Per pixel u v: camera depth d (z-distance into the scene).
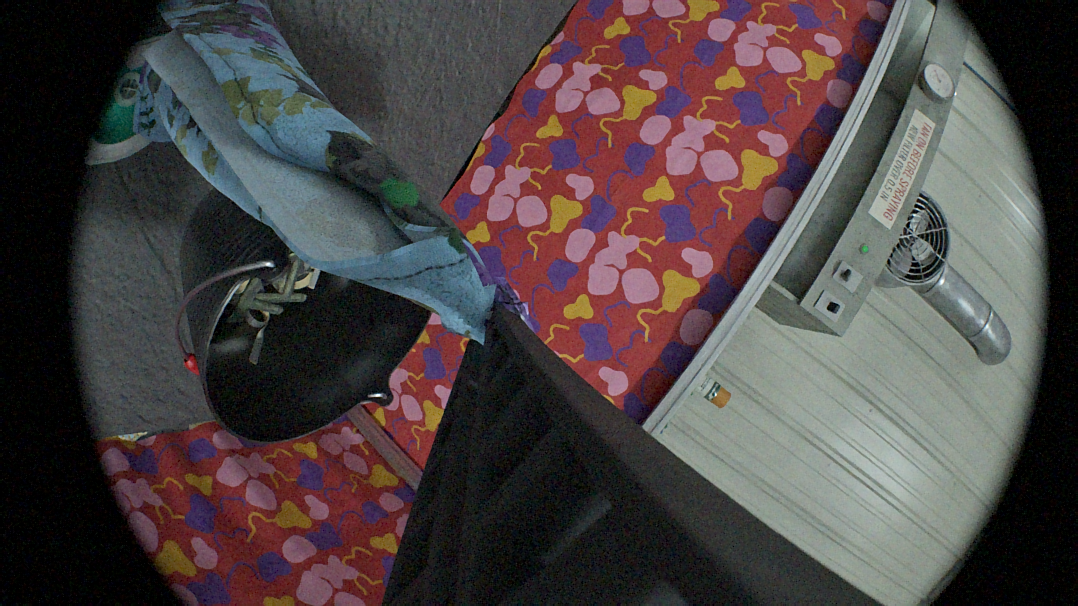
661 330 0.664
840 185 1.149
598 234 0.709
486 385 0.070
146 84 0.214
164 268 0.376
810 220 1.183
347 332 0.595
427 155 0.691
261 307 0.517
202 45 0.108
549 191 0.740
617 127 0.690
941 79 0.591
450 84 0.626
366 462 0.783
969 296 0.962
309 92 0.116
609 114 0.700
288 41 0.365
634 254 0.687
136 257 0.331
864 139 1.117
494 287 0.106
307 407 0.506
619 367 0.686
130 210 0.298
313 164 0.113
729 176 0.634
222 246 0.314
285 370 0.520
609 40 0.713
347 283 0.608
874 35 0.538
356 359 0.583
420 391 0.815
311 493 0.612
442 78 0.604
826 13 0.570
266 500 0.524
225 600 0.329
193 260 0.332
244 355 0.478
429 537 0.056
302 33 0.373
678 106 0.661
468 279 0.093
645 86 0.683
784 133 0.604
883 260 0.675
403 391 0.834
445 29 0.542
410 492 0.777
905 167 0.657
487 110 0.742
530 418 0.051
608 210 0.698
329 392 0.543
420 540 0.056
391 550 0.609
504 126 0.773
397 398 0.849
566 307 0.713
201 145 0.164
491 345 0.087
